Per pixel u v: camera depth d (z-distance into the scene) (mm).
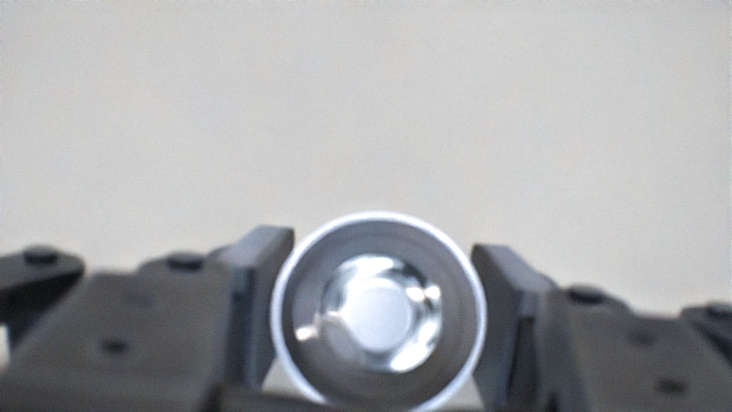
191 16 167
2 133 150
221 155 151
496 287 88
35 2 168
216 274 68
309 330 89
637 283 146
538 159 157
